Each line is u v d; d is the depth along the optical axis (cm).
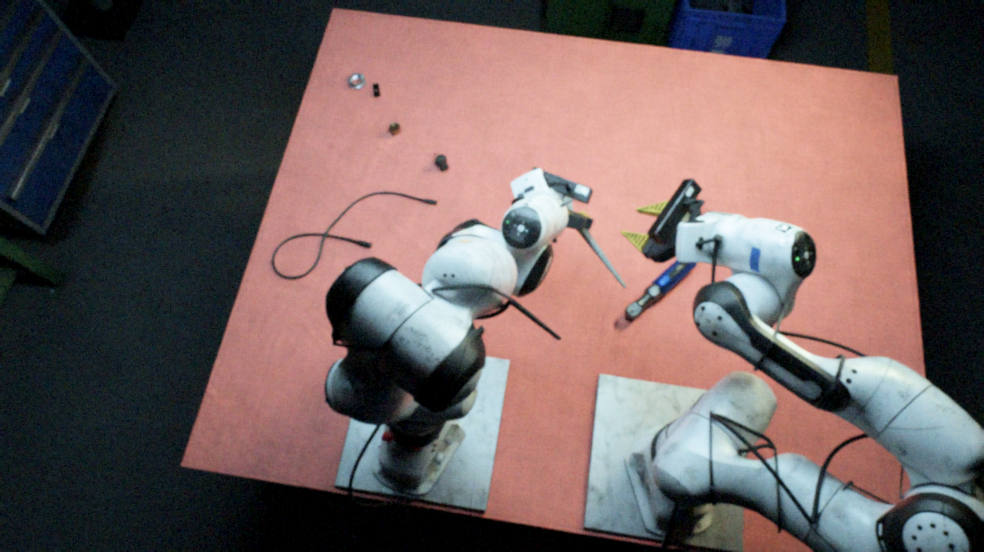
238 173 265.6
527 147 169.1
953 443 82.2
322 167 167.0
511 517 134.6
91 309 243.2
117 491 218.4
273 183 263.7
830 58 287.0
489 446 139.0
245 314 151.8
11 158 227.9
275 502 216.9
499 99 174.9
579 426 141.7
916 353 147.7
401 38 183.1
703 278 154.9
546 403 143.6
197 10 298.9
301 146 169.5
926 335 238.2
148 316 242.1
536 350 148.3
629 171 166.2
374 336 75.4
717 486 98.8
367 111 173.6
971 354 235.4
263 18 296.9
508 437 140.9
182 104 278.8
